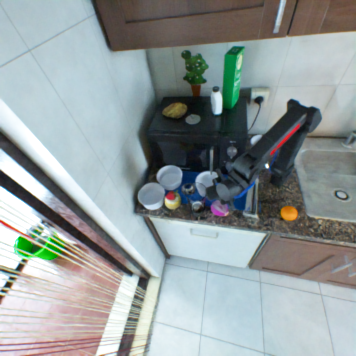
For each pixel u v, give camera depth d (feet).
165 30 1.823
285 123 1.850
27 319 4.910
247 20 1.640
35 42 1.315
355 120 3.165
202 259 4.775
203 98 3.238
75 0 1.612
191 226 3.348
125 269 4.708
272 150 1.860
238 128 2.624
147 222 3.562
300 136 2.073
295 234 2.472
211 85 3.217
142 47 1.983
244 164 1.885
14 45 1.191
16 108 1.230
